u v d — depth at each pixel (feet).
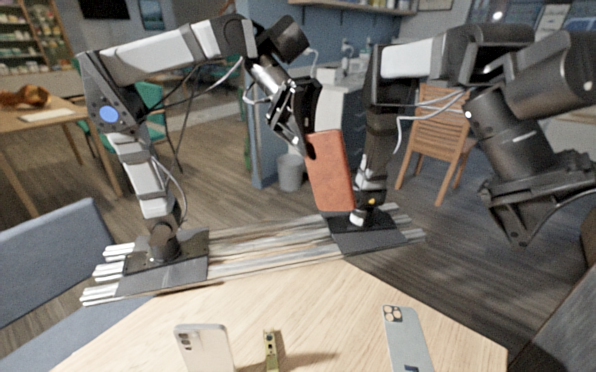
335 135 1.443
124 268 2.021
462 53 0.998
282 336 1.721
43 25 16.851
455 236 6.171
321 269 2.202
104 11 18.859
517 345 4.039
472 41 0.966
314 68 8.070
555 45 0.751
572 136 9.306
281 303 1.928
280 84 1.404
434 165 9.403
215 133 12.350
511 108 0.874
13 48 16.181
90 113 1.408
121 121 1.460
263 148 7.475
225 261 2.279
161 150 10.613
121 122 1.463
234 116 14.779
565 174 0.856
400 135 1.723
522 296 4.780
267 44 1.587
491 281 5.066
